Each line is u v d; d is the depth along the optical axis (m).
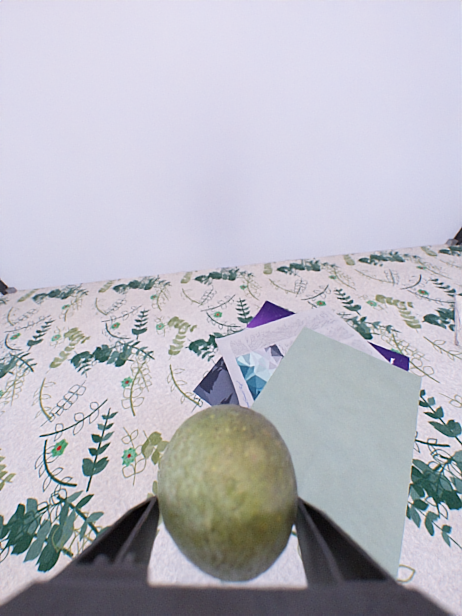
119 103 0.400
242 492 0.078
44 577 0.220
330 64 0.383
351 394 0.336
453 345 0.390
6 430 0.341
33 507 0.265
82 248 0.597
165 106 0.407
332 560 0.070
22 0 0.312
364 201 0.562
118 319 0.528
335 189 0.536
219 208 0.549
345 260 0.646
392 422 0.302
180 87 0.391
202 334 0.465
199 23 0.341
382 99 0.422
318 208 0.567
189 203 0.535
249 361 0.401
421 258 0.619
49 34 0.336
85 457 0.303
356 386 0.345
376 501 0.242
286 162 0.487
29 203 0.507
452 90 0.418
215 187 0.513
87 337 0.489
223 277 0.632
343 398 0.333
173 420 0.332
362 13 0.344
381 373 0.359
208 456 0.087
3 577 0.222
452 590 0.192
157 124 0.425
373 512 0.236
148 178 0.490
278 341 0.430
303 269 0.628
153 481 0.276
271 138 0.454
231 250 0.636
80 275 0.658
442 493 0.243
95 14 0.327
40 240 0.572
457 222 0.623
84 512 0.257
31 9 0.318
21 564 0.228
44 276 0.651
